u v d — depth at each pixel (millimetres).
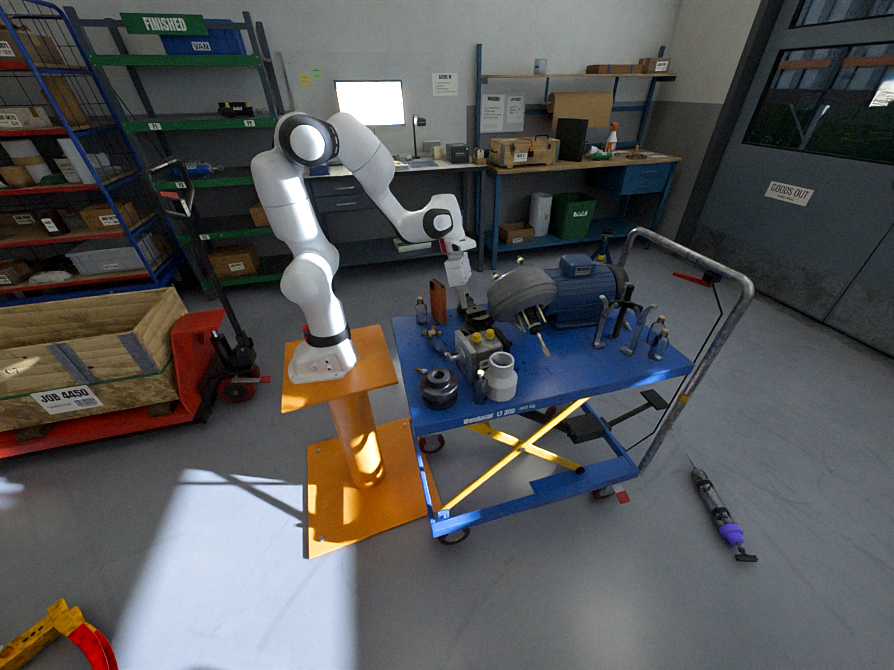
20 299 2356
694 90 2976
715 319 2547
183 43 2035
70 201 2550
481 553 1296
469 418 880
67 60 2216
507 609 1157
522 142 2712
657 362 1027
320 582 1226
